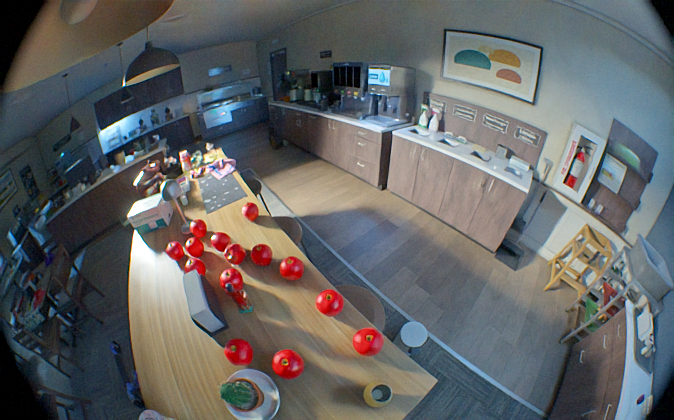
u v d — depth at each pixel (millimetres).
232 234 842
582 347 661
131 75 527
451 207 2012
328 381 420
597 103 764
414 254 1929
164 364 359
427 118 2365
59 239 1071
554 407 479
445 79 1928
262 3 1969
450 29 1547
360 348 443
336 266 1829
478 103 1808
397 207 2512
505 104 1578
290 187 2864
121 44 1109
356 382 419
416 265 1824
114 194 1882
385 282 1692
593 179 1048
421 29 1811
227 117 5051
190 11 1407
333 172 3200
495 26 1202
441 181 1990
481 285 1592
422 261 1858
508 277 1618
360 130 2477
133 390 568
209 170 1319
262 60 5031
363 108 2623
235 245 689
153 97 3761
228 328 513
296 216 2371
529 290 1457
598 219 1068
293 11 2635
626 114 516
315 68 3532
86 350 561
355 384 414
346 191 2781
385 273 1766
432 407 860
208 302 470
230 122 5195
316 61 3418
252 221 913
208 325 465
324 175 3126
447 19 1521
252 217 884
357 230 2198
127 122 3659
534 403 637
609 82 552
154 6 153
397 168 2380
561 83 999
